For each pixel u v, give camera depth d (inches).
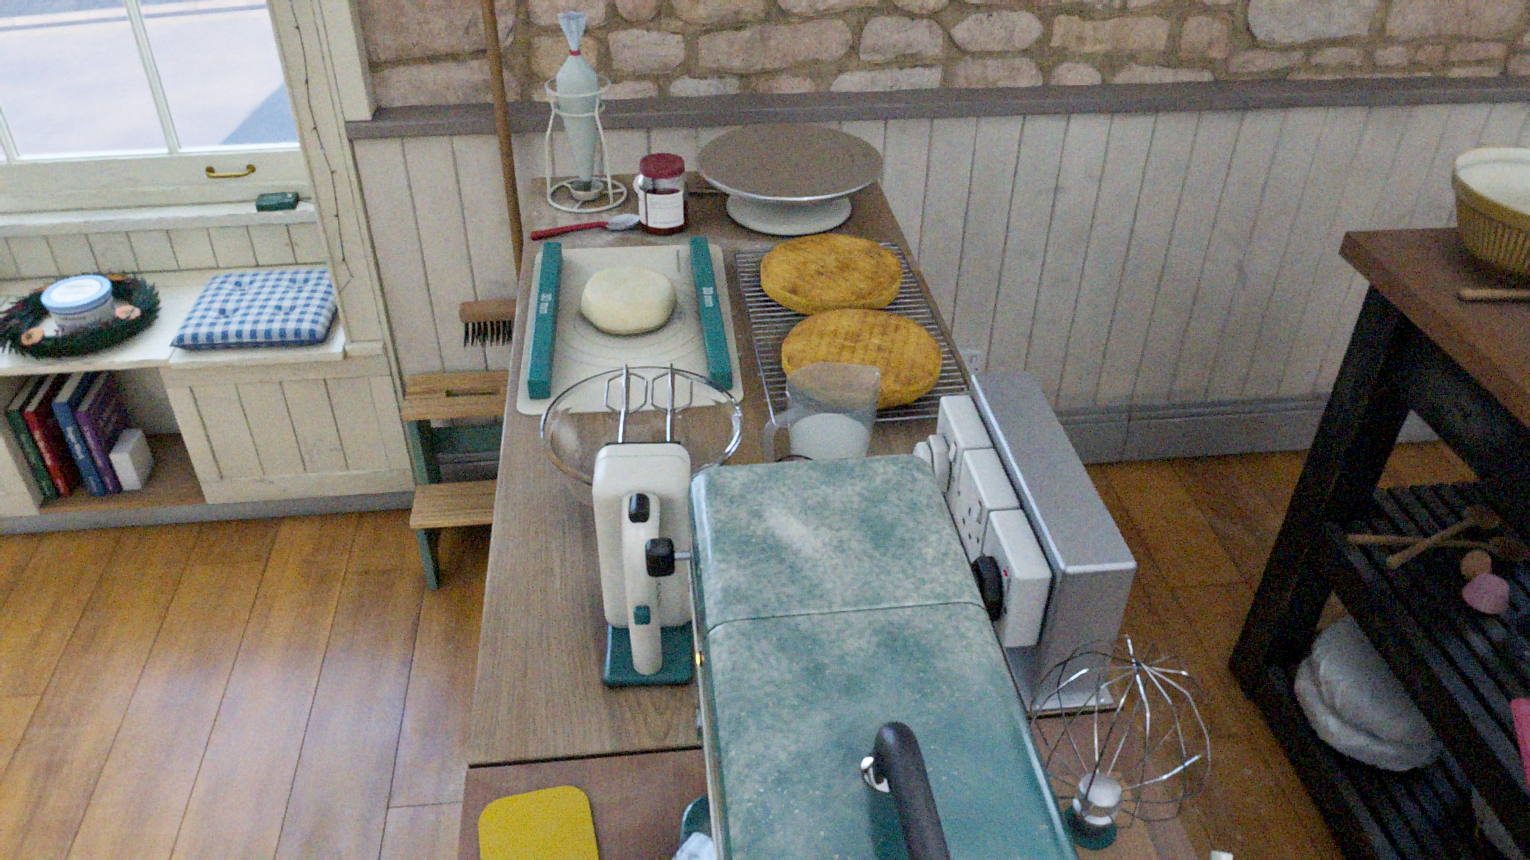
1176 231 97.64
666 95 87.82
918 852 17.35
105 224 99.05
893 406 52.56
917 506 26.29
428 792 80.53
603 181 74.67
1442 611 70.23
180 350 93.10
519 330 59.65
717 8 84.07
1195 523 104.57
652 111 85.28
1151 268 99.60
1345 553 74.41
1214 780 81.82
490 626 42.67
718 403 54.25
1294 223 98.63
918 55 88.11
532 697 39.96
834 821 19.54
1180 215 96.74
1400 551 74.59
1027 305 100.44
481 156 86.70
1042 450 40.99
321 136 83.66
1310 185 96.40
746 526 25.69
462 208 89.29
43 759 82.27
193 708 86.29
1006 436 41.65
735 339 59.09
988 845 19.18
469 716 86.04
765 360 55.94
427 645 91.78
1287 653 85.05
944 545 25.25
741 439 52.17
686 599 41.25
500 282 93.25
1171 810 36.40
